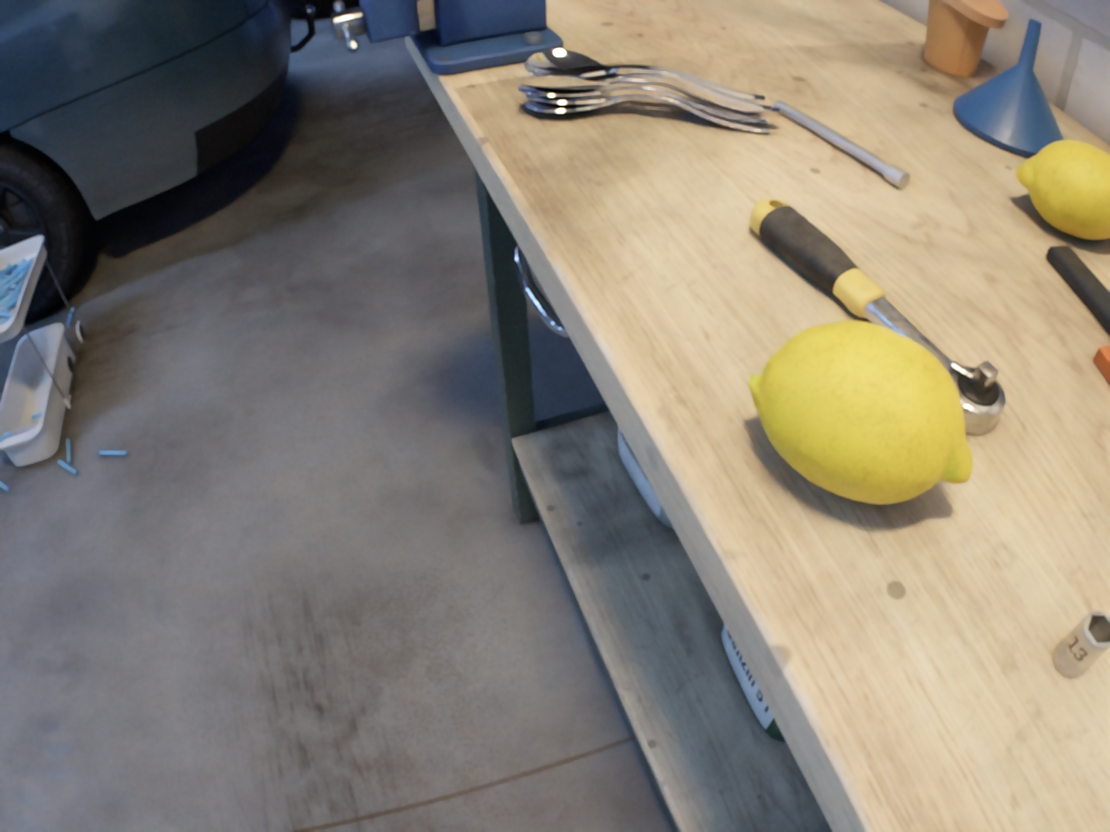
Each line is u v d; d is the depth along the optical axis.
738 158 0.530
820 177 0.513
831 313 0.410
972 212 0.488
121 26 1.438
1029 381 0.371
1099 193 0.421
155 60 1.549
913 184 0.511
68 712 1.102
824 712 0.258
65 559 1.332
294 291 1.894
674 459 0.344
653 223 0.471
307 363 1.706
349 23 0.641
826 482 0.302
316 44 3.231
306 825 1.006
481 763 1.088
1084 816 0.210
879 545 0.307
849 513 0.319
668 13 0.767
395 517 1.413
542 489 1.146
